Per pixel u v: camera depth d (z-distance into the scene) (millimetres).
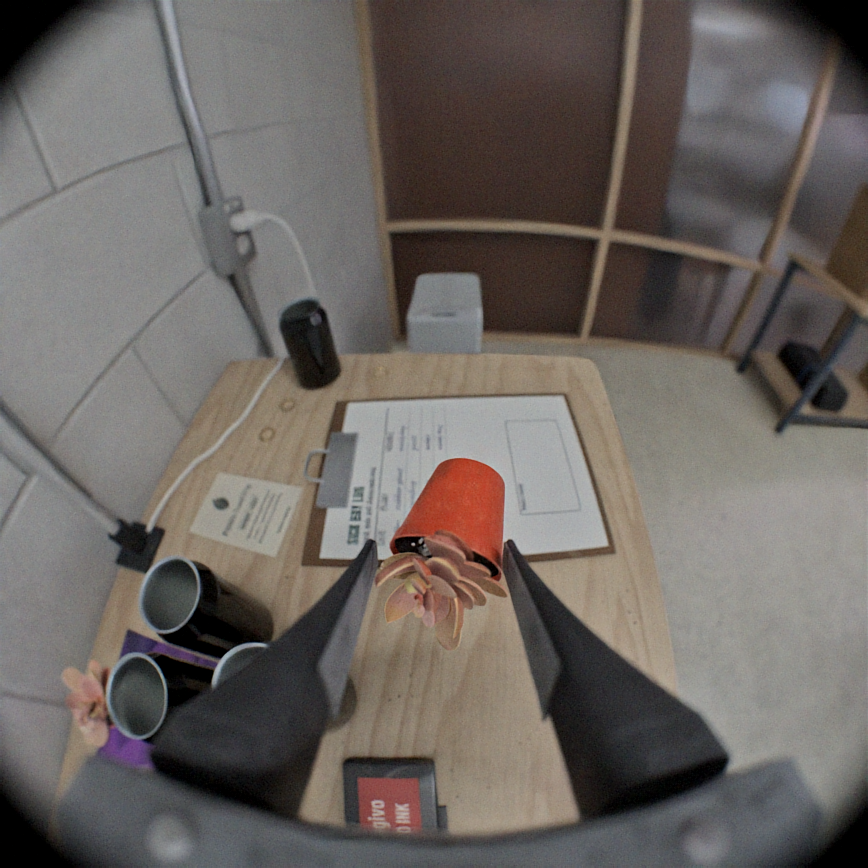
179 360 430
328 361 457
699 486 1315
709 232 4124
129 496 339
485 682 249
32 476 204
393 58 980
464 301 1144
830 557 988
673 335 2068
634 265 1656
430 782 185
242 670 63
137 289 330
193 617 181
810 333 2254
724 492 1282
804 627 836
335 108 824
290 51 500
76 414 260
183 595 233
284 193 659
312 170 771
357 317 1317
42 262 189
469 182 1428
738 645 867
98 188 228
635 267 1664
